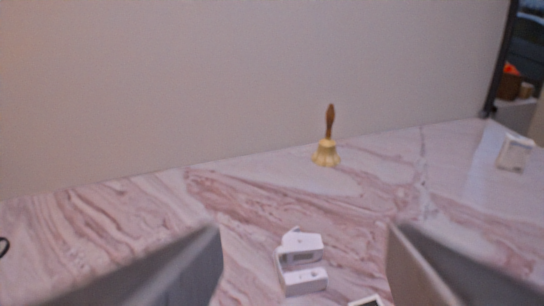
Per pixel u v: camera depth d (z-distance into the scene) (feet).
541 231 1.586
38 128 1.853
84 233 1.746
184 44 1.927
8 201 2.007
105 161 2.191
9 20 1.401
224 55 2.061
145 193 2.133
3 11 1.355
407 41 2.450
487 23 2.608
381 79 2.595
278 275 1.484
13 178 1.963
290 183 2.220
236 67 2.140
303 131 2.643
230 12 1.902
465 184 2.123
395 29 2.348
